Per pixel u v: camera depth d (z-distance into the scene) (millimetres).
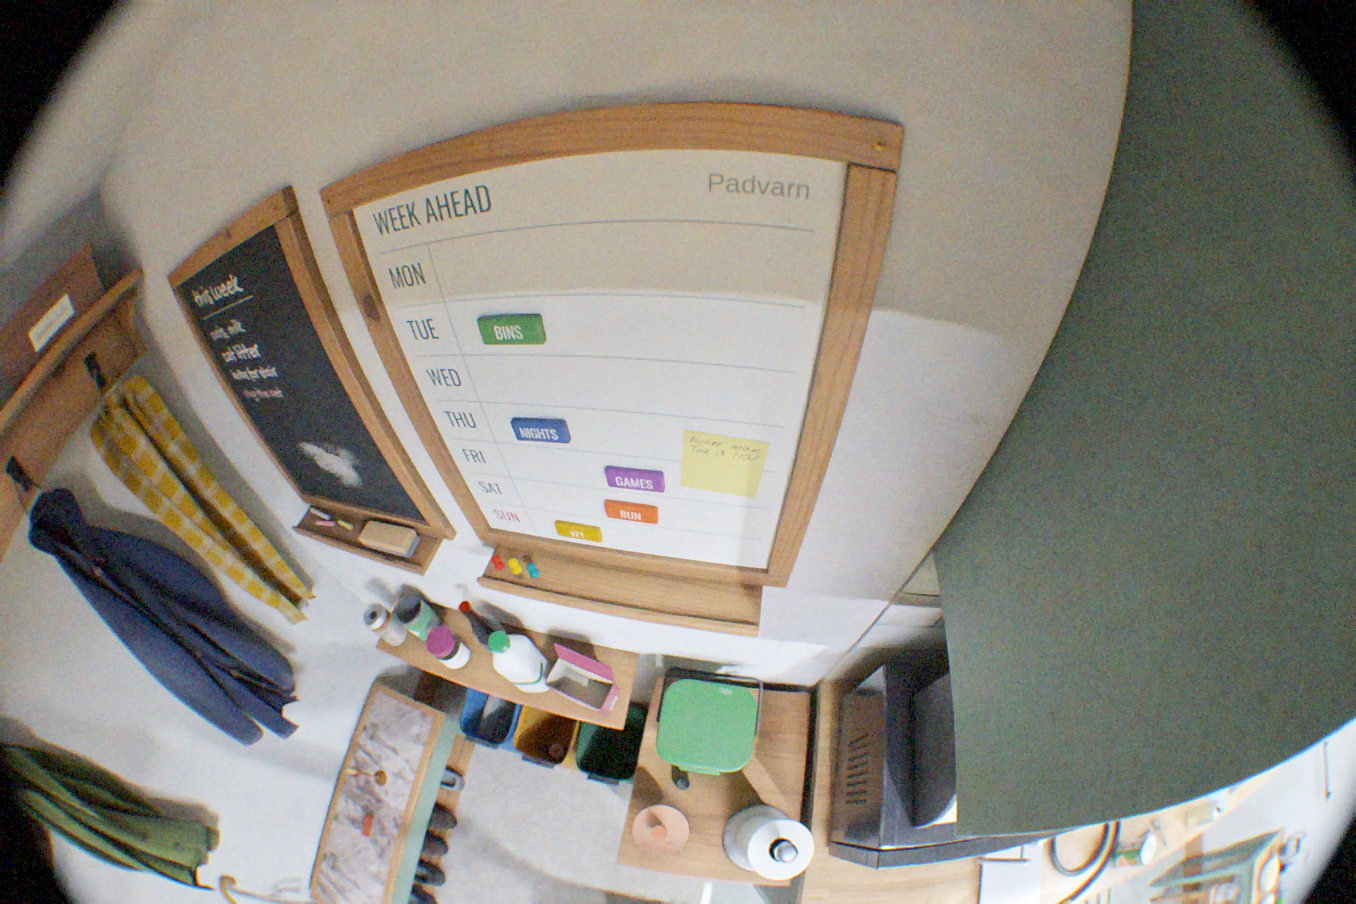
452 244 266
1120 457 171
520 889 1047
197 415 550
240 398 458
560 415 386
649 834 573
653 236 252
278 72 128
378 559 574
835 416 324
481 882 1041
